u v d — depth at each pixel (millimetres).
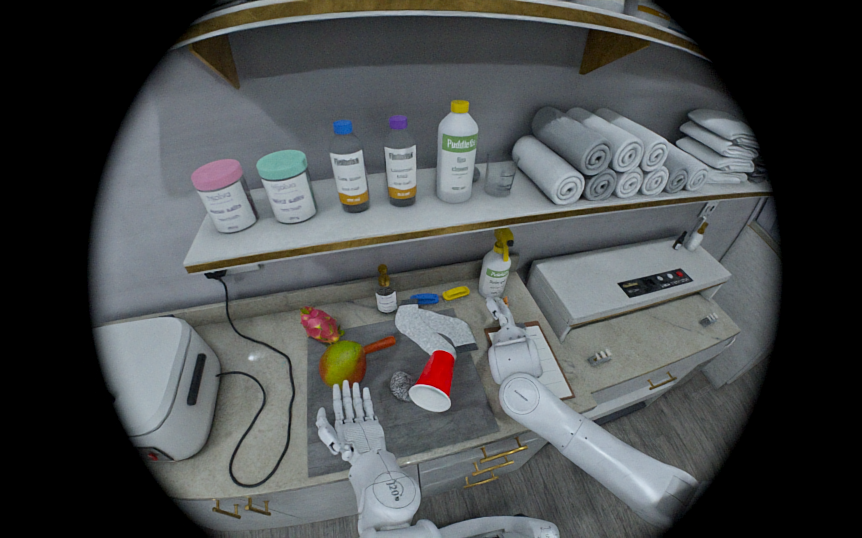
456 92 605
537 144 638
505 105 649
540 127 626
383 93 573
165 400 483
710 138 663
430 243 874
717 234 1281
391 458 450
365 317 865
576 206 590
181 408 516
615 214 992
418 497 387
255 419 644
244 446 604
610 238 1077
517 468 1227
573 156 548
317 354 772
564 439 495
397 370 747
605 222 1008
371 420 553
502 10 327
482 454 811
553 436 505
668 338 967
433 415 671
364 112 588
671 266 1008
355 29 484
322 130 591
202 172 452
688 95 726
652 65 647
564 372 754
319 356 769
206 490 528
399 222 537
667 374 1021
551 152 608
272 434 627
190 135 521
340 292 874
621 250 1062
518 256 965
